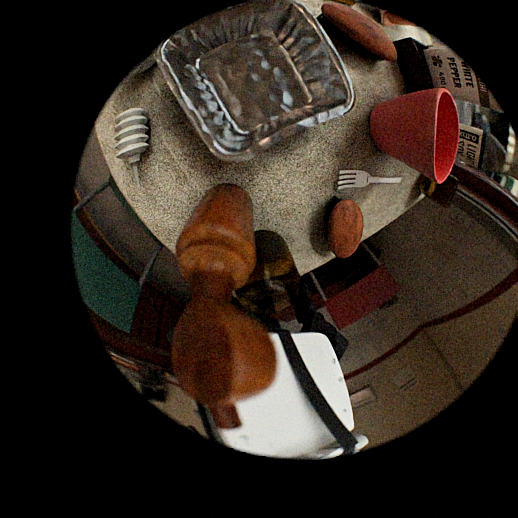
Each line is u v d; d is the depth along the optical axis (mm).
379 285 559
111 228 392
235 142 84
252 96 81
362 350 801
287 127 77
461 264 328
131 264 548
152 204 93
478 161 70
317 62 56
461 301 318
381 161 171
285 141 120
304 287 149
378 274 595
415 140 79
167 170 86
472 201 205
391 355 658
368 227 248
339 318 527
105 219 322
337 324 511
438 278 498
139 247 634
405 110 72
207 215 68
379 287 553
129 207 211
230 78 62
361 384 554
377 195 208
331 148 139
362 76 88
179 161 88
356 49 58
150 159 70
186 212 119
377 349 755
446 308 433
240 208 95
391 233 849
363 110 118
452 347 304
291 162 135
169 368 320
